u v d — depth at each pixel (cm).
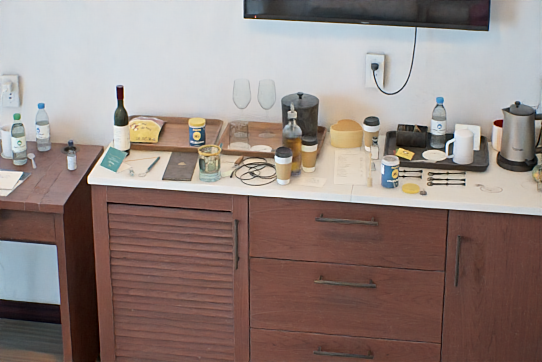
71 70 496.1
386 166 434.2
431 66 471.9
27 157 490.1
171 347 466.5
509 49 464.8
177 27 483.2
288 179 439.7
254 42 480.1
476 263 434.5
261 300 452.7
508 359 444.5
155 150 467.1
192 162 455.3
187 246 450.9
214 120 488.9
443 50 469.1
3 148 489.7
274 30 477.3
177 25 482.9
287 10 466.1
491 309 439.2
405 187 435.5
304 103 465.1
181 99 492.6
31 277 530.1
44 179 470.9
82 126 503.3
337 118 484.7
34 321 535.6
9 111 506.4
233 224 444.7
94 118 501.3
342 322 450.3
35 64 497.8
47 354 512.0
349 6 461.8
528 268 432.0
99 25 488.1
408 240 435.8
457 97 474.1
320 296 448.3
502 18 461.4
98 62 493.2
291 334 455.2
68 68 496.1
